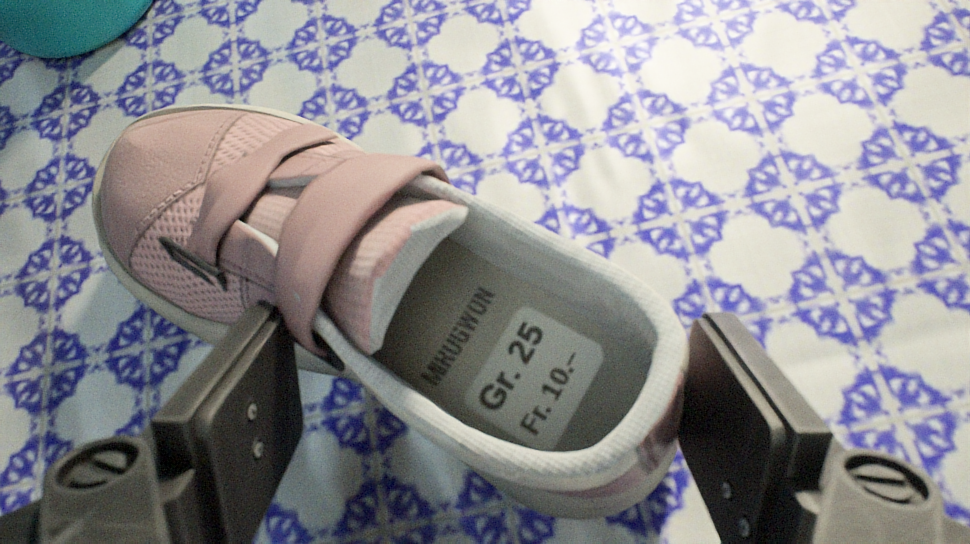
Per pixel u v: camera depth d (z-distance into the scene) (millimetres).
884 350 155
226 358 99
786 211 172
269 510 162
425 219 106
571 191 183
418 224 105
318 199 114
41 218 207
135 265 162
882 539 68
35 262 201
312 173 129
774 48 191
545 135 192
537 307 151
